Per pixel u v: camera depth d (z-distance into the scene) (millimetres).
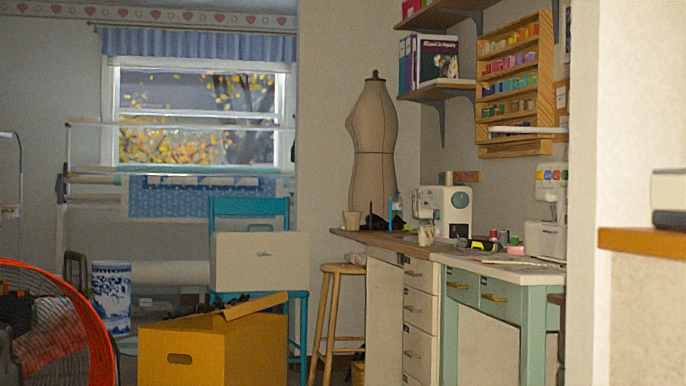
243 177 6389
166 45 7121
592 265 1474
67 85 7099
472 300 2508
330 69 4731
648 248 1310
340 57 4741
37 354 2533
